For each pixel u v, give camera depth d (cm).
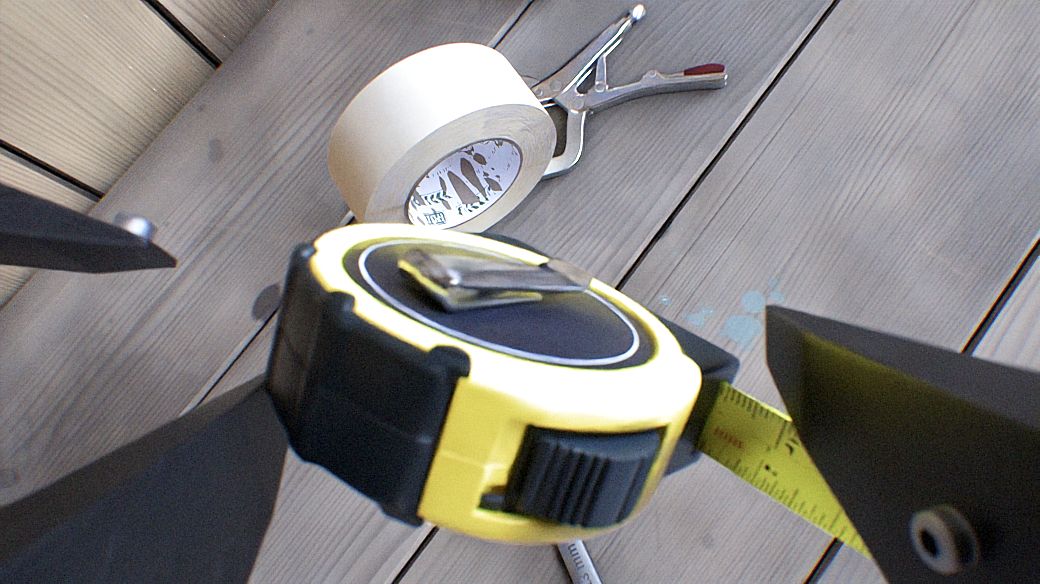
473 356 8.0
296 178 52.2
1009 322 40.6
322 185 51.6
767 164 45.9
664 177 46.9
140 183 54.6
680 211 46.0
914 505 7.7
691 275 44.7
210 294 50.7
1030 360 39.8
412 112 36.5
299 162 52.5
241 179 53.0
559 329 10.1
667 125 47.9
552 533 8.6
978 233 42.3
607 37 49.6
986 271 41.6
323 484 45.2
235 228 51.9
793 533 39.5
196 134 55.0
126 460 7.9
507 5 53.1
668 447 9.5
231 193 52.8
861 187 44.3
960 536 6.9
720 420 11.5
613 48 50.3
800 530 39.5
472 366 7.8
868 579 38.2
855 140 45.3
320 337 8.4
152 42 51.8
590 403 8.1
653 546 40.6
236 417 9.3
